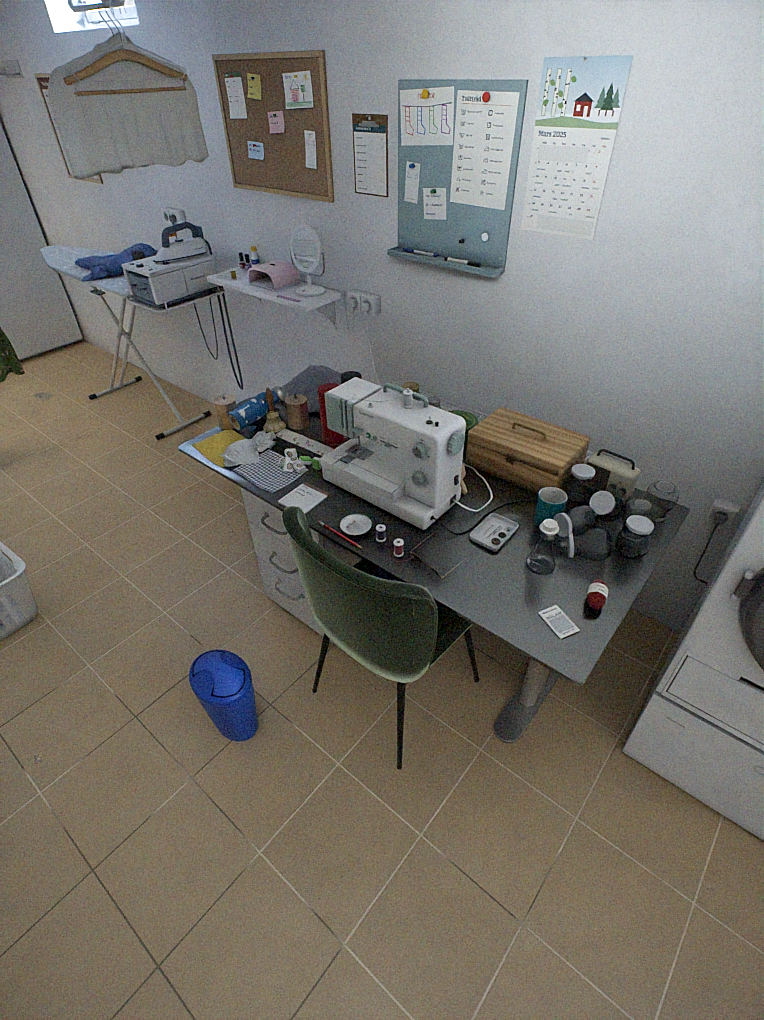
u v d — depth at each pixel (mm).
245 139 2264
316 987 1325
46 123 3205
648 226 1502
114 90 1712
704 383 1612
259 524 1952
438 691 1943
